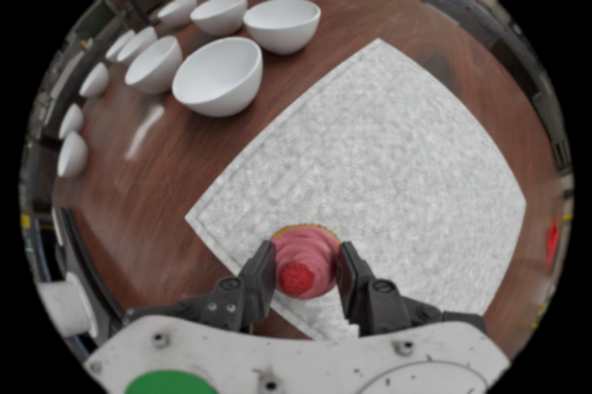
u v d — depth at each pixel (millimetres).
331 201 166
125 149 194
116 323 121
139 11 187
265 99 191
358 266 71
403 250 155
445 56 201
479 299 134
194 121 192
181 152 186
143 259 167
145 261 167
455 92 187
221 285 63
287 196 168
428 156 168
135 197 180
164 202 177
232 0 182
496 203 154
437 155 168
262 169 173
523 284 122
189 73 150
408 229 158
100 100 228
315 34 209
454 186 162
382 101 181
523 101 187
